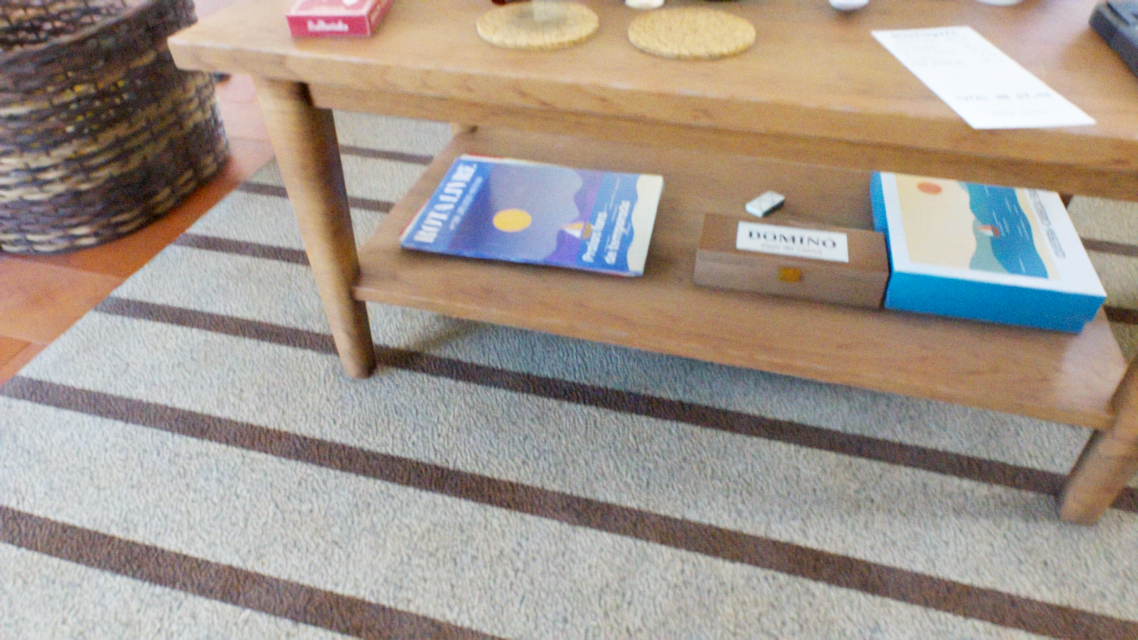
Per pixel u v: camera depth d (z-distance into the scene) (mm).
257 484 790
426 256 859
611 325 763
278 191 1245
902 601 681
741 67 555
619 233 863
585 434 836
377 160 1322
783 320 765
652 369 913
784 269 769
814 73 545
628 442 827
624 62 566
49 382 911
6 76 951
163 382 908
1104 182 534
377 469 803
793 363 719
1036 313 738
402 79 580
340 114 1465
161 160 1168
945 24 617
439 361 929
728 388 887
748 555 719
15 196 1056
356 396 885
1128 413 643
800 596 686
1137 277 1038
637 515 755
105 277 1080
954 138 496
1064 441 819
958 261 754
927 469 793
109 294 1049
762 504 763
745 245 789
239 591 697
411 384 899
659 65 560
